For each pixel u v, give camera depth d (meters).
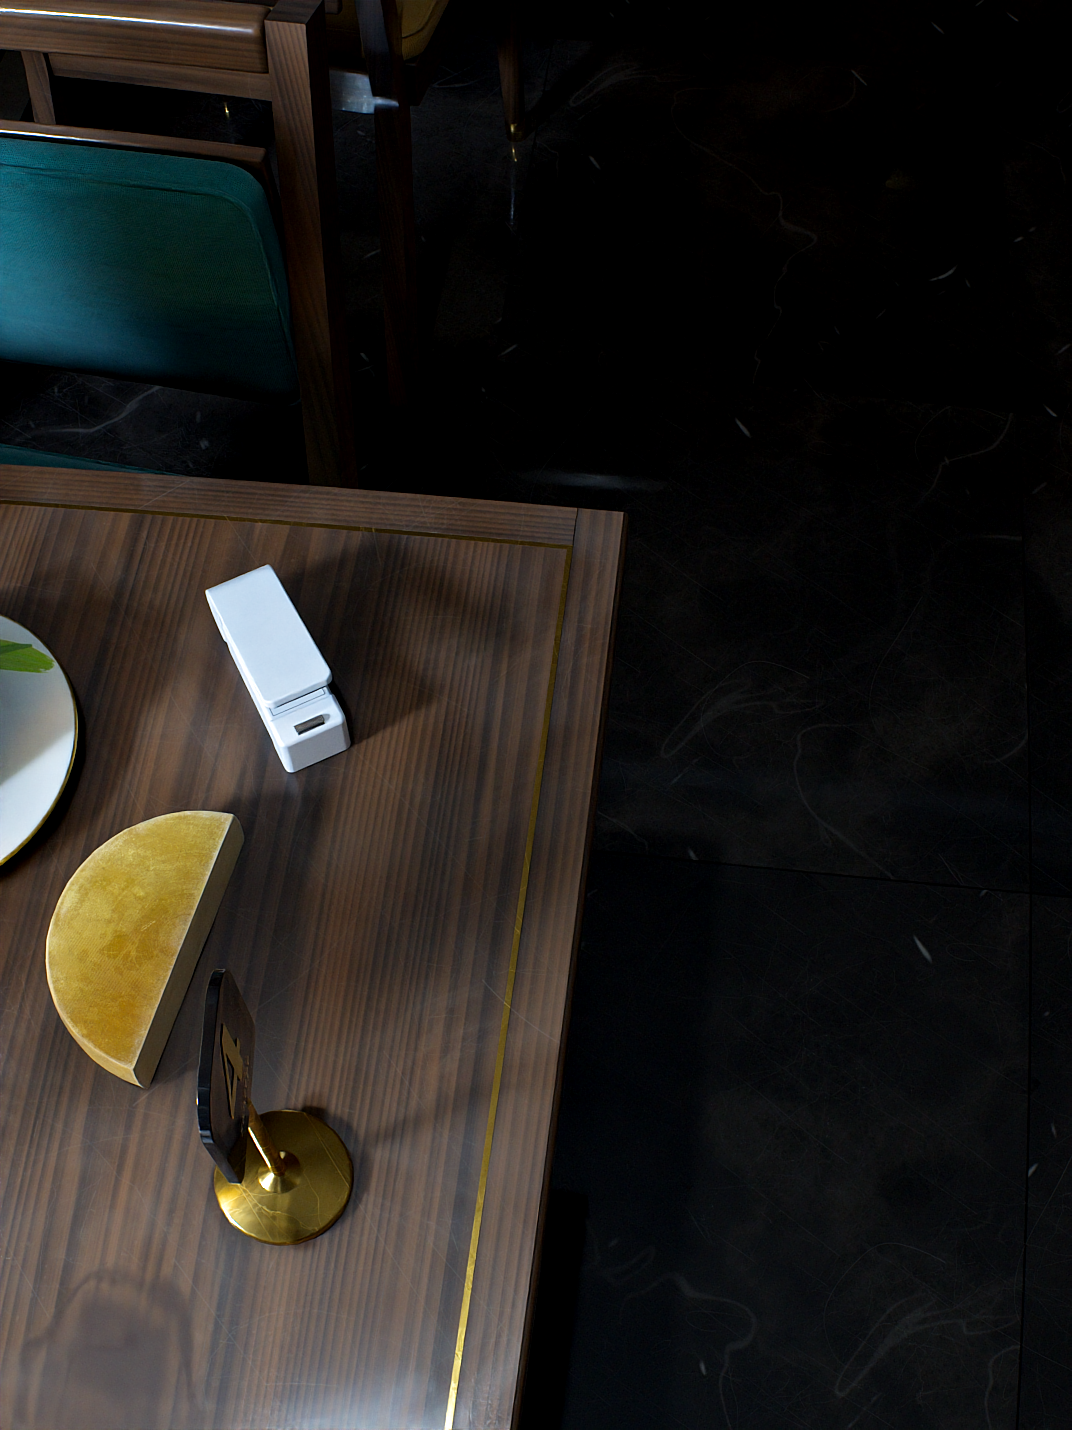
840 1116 1.555
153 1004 0.798
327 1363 0.744
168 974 0.805
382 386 1.984
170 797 0.885
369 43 1.569
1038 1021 1.591
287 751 0.869
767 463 1.915
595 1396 1.439
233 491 0.978
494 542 0.955
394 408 1.968
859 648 1.796
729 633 1.809
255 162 1.060
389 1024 0.822
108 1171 0.789
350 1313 0.755
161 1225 0.777
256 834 0.873
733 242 2.084
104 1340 0.750
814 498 1.891
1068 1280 1.470
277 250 1.122
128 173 1.061
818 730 1.750
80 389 1.999
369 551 0.955
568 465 1.921
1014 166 2.148
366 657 0.922
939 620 1.810
